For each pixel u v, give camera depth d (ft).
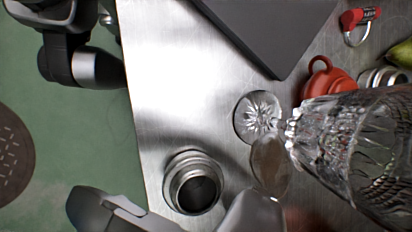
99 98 3.157
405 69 1.012
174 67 0.633
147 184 0.658
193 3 0.623
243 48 0.667
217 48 0.669
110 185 3.396
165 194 0.586
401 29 0.960
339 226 1.015
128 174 3.469
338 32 0.828
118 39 2.971
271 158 0.800
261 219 0.297
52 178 3.092
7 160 2.855
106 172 3.346
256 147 0.775
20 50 2.735
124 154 3.401
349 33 0.812
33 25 0.879
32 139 2.932
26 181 2.970
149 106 0.625
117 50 3.143
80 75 1.088
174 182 0.557
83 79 1.111
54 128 3.010
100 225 0.309
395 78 0.775
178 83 0.644
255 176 0.788
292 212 0.888
